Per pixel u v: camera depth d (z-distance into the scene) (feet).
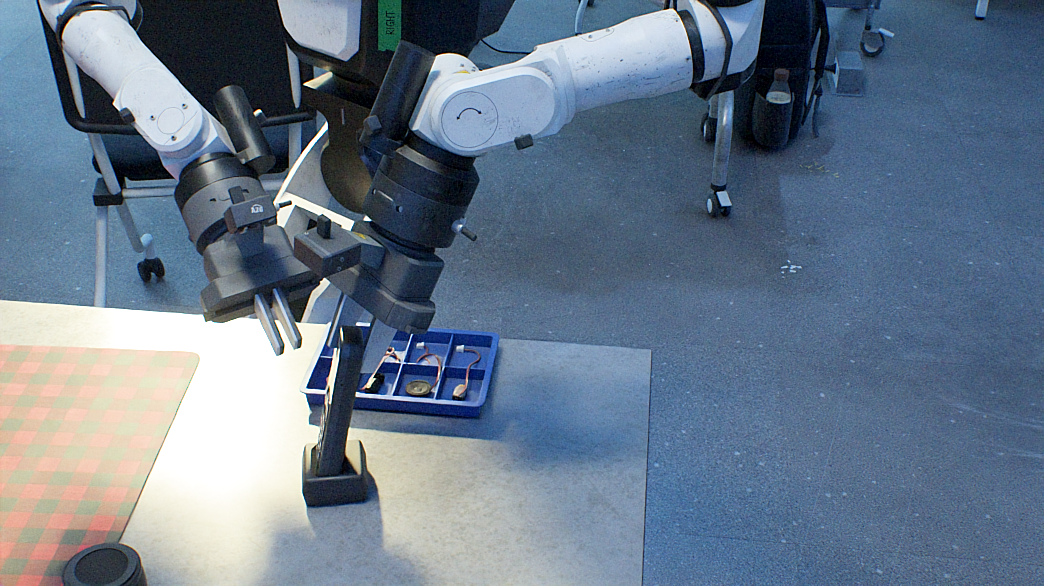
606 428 4.304
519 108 3.443
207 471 4.083
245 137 4.248
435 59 3.699
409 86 3.491
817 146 11.714
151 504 3.945
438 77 3.524
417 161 3.511
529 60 3.456
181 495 3.983
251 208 3.872
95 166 7.905
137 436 4.222
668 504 7.473
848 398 8.392
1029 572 7.036
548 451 4.194
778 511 7.435
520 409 4.387
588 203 10.690
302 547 3.792
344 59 4.658
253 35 7.144
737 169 11.282
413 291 3.645
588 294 9.454
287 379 4.518
